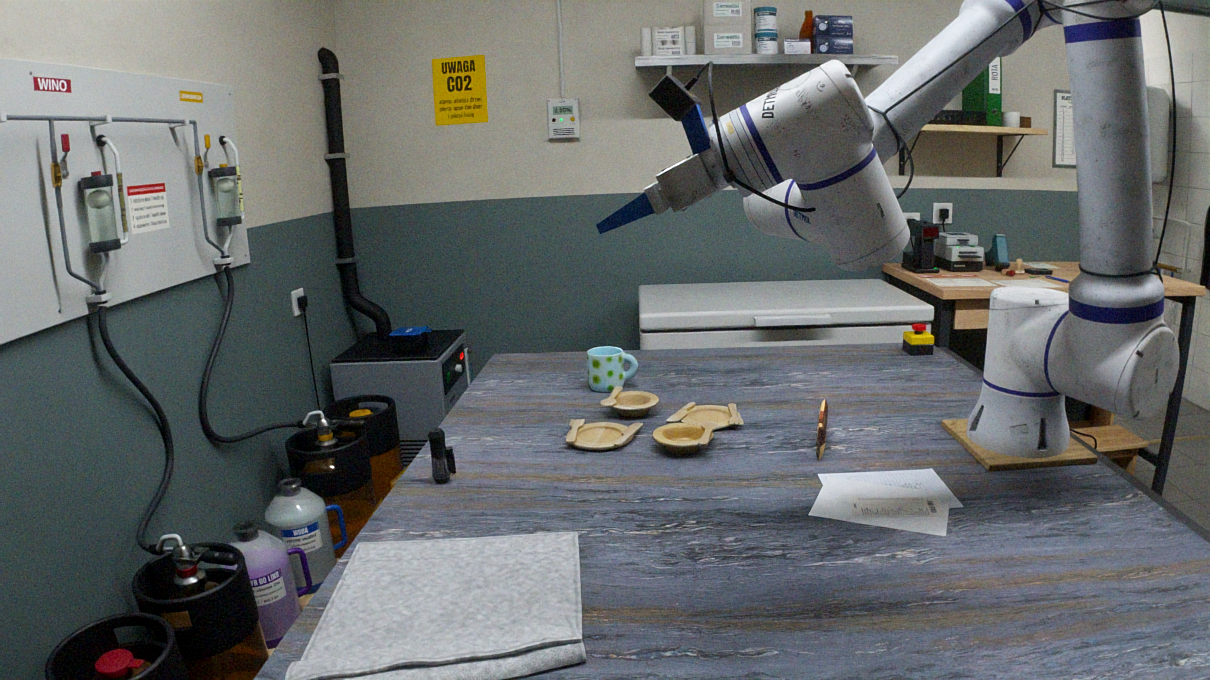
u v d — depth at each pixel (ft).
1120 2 2.634
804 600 2.812
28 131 3.562
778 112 2.435
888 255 2.603
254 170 6.612
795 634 2.600
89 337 4.271
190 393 5.503
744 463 4.174
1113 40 2.753
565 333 9.410
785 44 7.906
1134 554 2.833
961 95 8.460
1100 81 2.858
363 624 2.719
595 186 8.914
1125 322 3.112
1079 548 2.954
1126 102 2.829
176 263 5.259
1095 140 2.983
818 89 2.382
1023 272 7.966
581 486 3.970
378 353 8.200
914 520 3.375
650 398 5.107
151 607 3.914
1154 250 12.269
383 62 8.567
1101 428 8.524
